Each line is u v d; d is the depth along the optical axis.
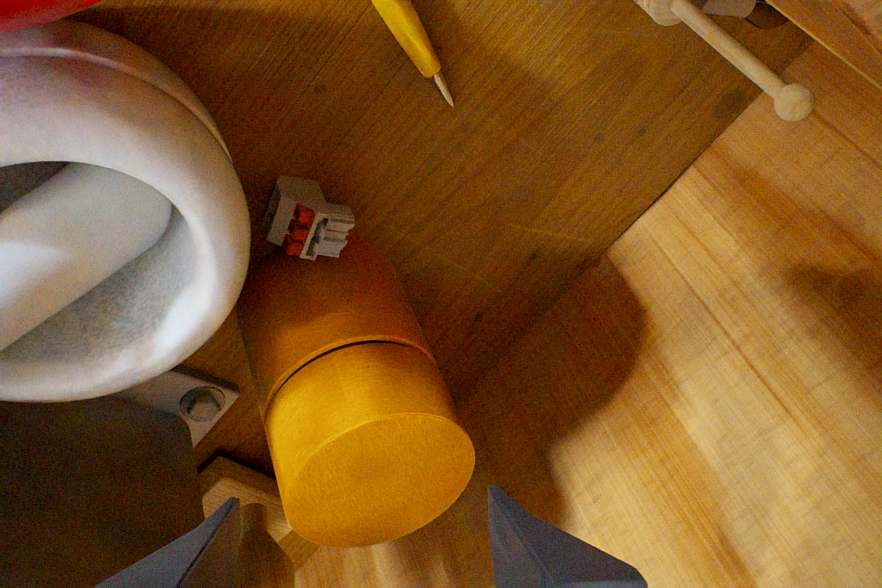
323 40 0.376
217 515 0.265
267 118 0.389
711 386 0.432
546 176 0.456
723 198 0.463
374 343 0.385
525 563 0.236
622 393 0.465
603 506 0.451
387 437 0.360
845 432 0.384
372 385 0.367
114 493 0.402
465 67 0.404
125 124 0.284
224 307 0.333
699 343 0.444
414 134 0.417
